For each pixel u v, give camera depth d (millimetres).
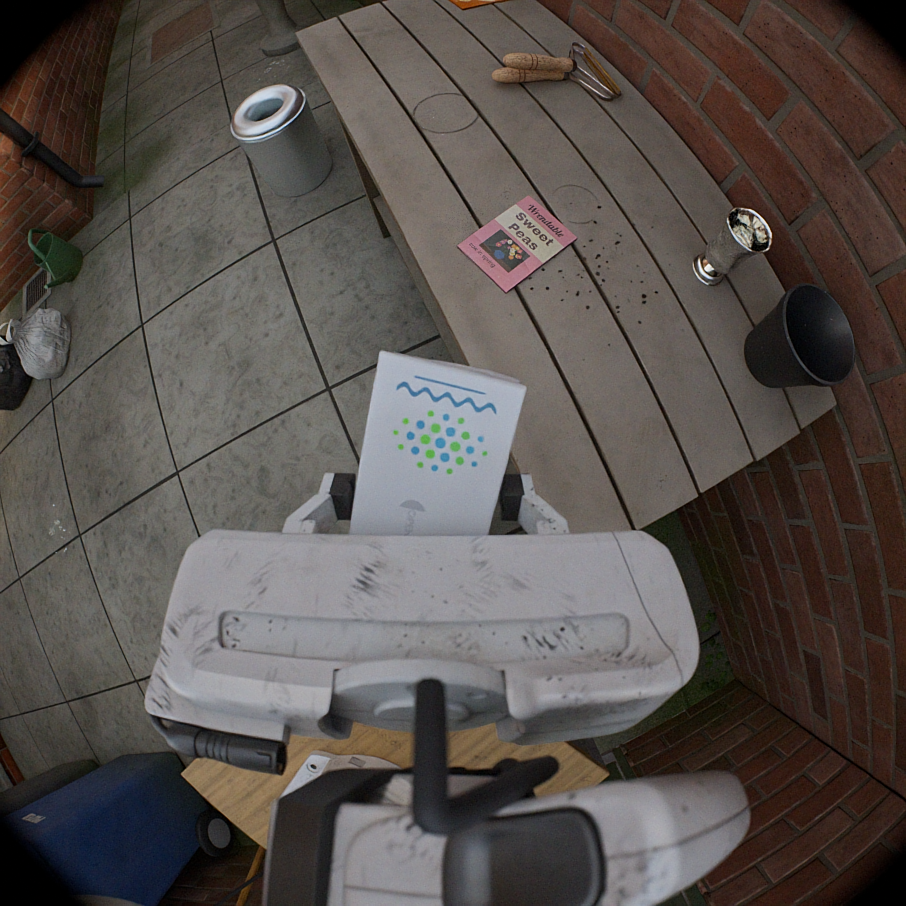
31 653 1183
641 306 459
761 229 365
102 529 1216
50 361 1163
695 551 1152
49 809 591
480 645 131
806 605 671
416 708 59
